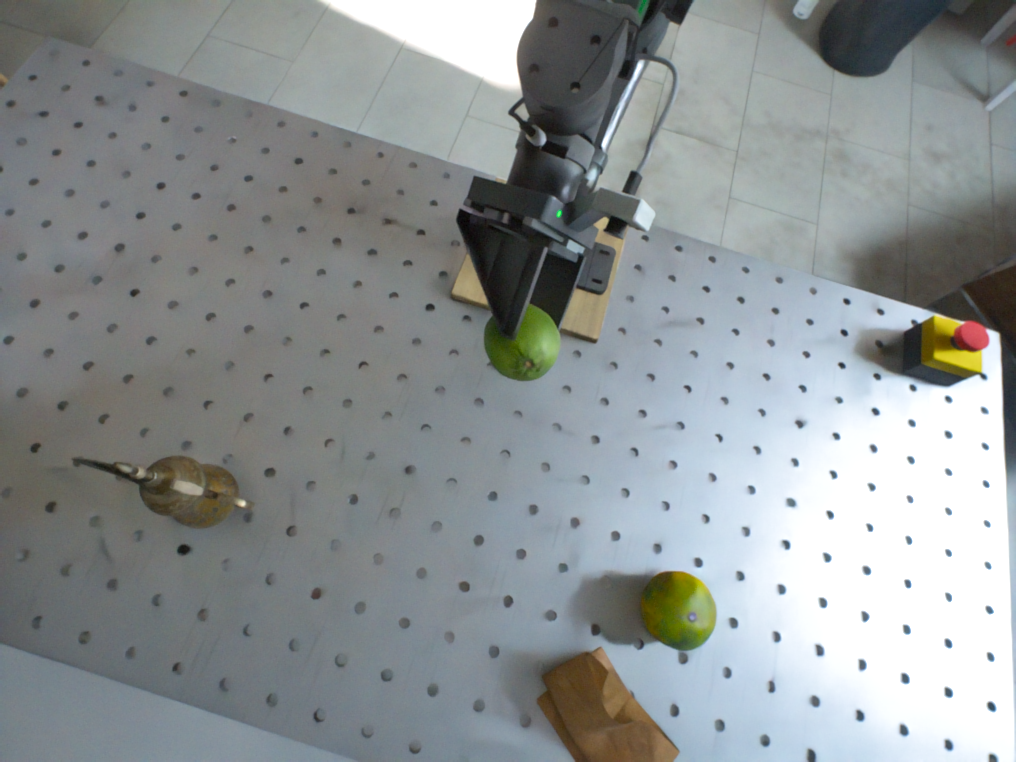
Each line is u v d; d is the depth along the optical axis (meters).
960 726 0.615
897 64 2.093
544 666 0.596
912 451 0.726
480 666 0.590
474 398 0.693
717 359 0.745
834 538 0.675
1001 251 1.822
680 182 1.794
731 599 0.638
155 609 0.579
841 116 1.969
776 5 2.145
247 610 0.587
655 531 0.657
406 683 0.578
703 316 0.767
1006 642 0.651
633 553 0.646
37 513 0.600
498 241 0.421
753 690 0.607
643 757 0.547
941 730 0.611
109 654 0.561
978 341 0.701
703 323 0.767
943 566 0.676
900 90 2.045
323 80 1.799
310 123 0.817
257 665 0.570
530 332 0.419
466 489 0.653
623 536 0.652
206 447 0.641
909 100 2.031
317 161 0.795
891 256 1.771
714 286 0.786
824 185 1.849
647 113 1.885
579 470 0.674
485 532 0.638
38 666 0.526
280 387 0.674
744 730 0.593
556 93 0.341
